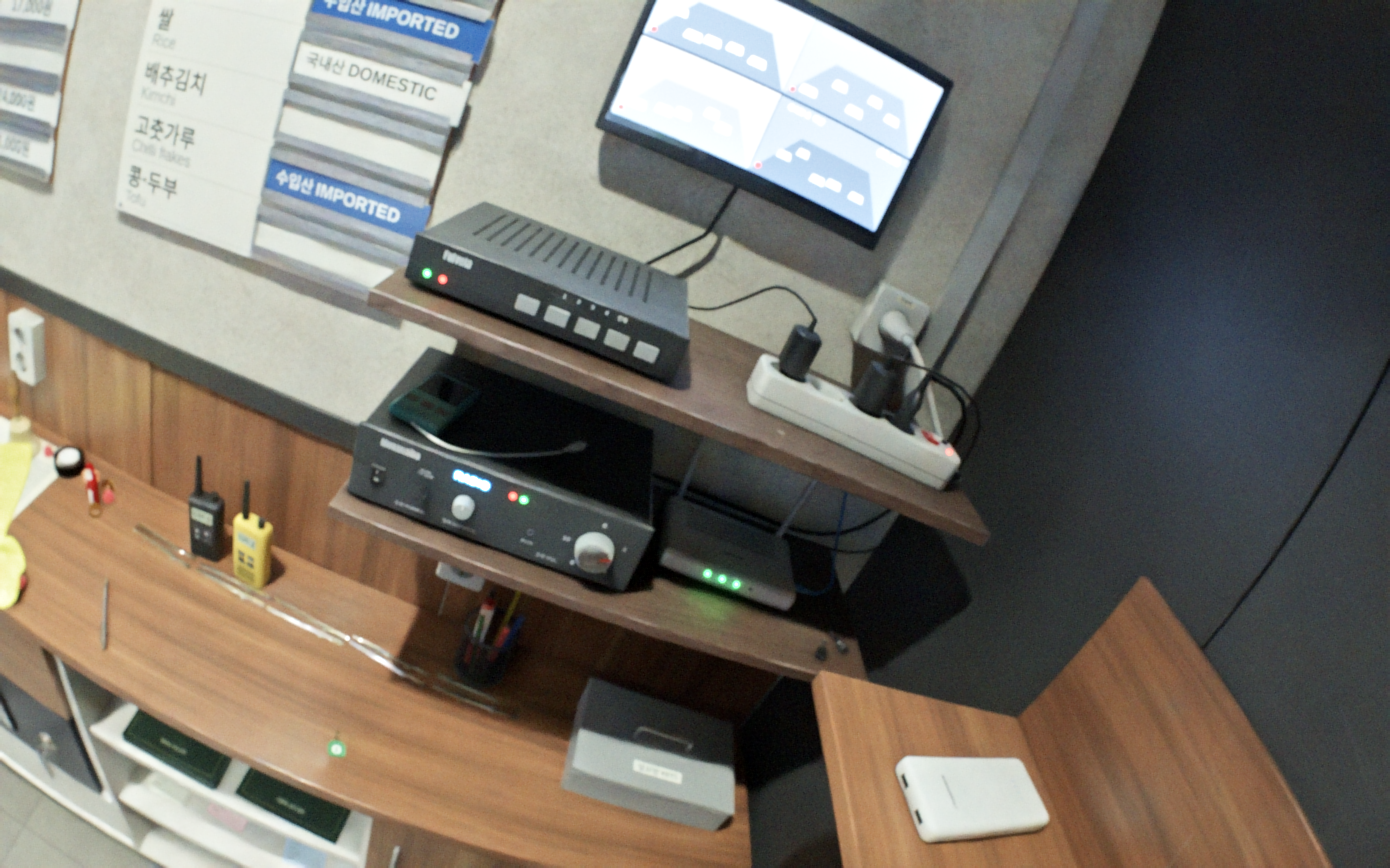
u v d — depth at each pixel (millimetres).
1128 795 375
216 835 950
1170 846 316
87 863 943
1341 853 189
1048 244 730
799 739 928
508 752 866
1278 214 387
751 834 930
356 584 1004
